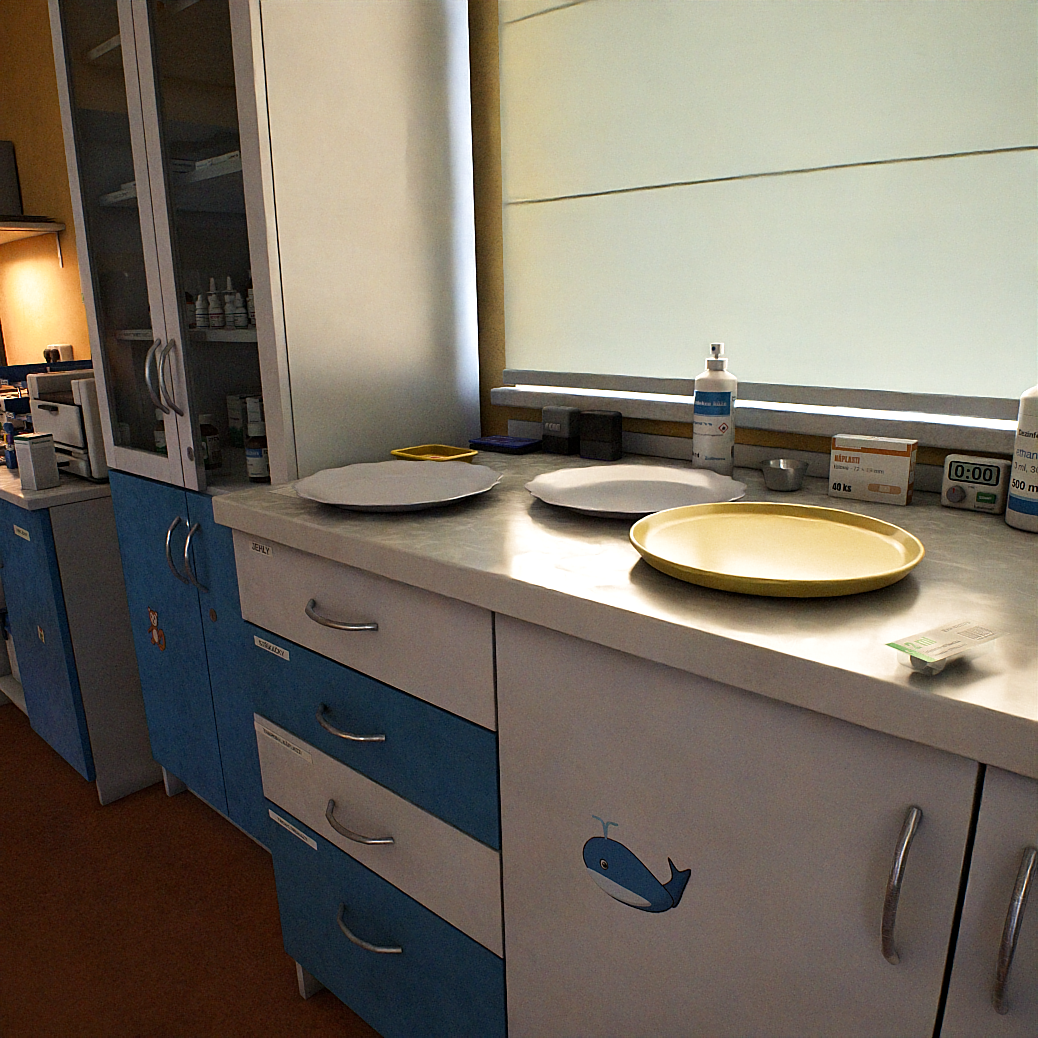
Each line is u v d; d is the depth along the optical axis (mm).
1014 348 949
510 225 1416
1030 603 667
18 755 2120
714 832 686
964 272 967
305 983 1346
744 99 1101
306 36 1153
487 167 1446
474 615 833
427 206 1365
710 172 1156
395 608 920
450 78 1356
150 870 1677
